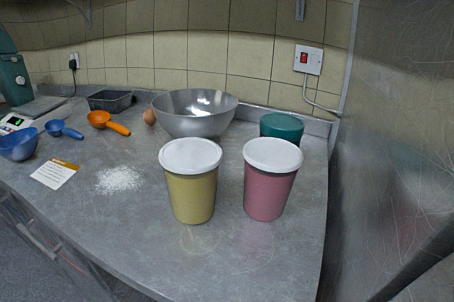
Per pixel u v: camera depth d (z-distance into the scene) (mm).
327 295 295
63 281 1033
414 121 167
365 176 307
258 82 739
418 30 172
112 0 743
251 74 734
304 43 620
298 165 356
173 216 424
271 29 635
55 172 503
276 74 704
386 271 153
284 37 634
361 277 202
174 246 367
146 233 384
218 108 739
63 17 869
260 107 765
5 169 494
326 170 574
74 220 384
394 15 232
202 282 313
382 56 278
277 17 607
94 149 610
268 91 742
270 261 349
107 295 537
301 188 509
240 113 801
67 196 438
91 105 839
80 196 444
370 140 315
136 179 509
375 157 277
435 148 127
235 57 723
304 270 332
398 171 191
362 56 422
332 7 525
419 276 120
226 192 490
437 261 118
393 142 218
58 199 425
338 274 289
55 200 421
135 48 831
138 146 633
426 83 149
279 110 747
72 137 641
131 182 499
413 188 150
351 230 305
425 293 105
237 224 416
